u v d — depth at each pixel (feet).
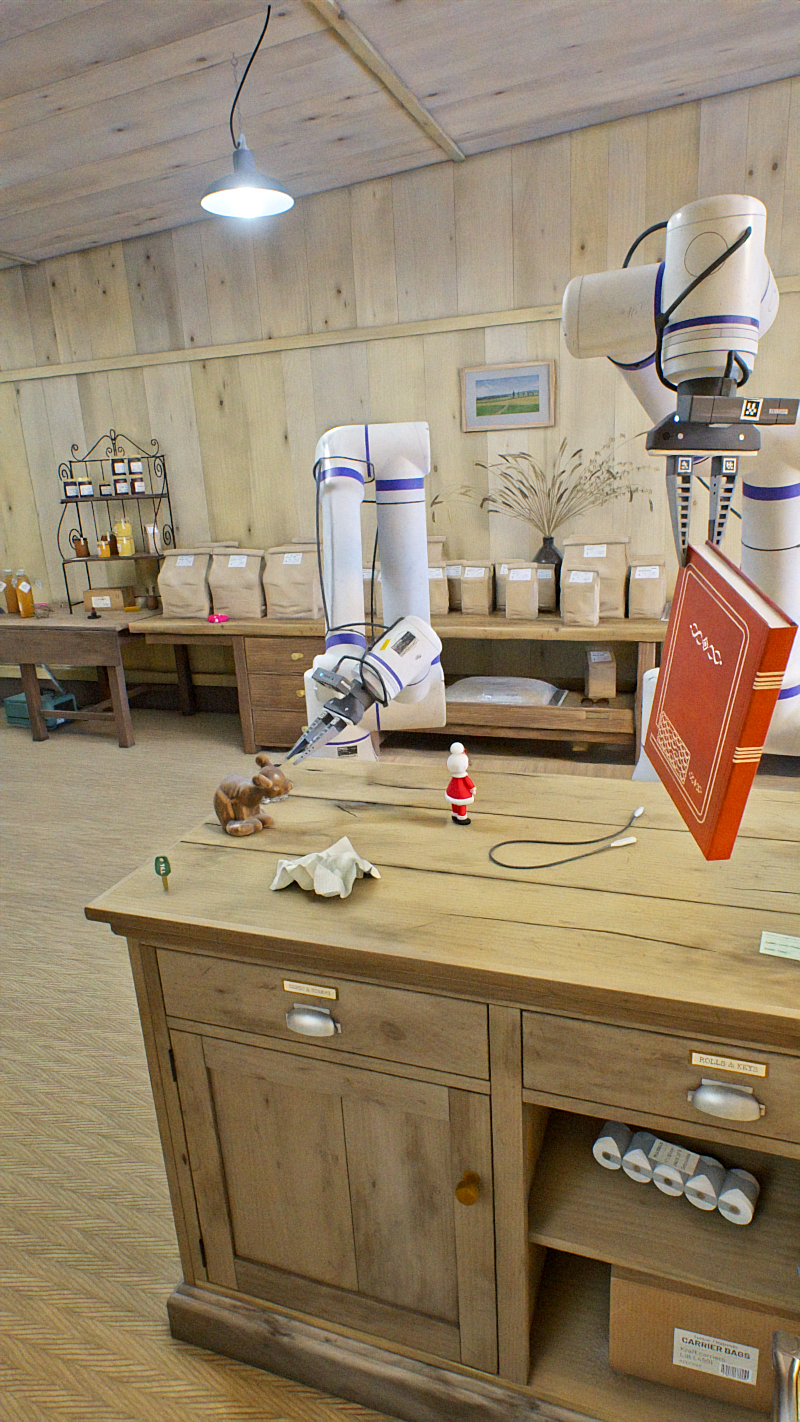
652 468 14.257
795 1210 4.204
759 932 3.724
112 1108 7.052
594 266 13.681
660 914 3.915
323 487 6.158
